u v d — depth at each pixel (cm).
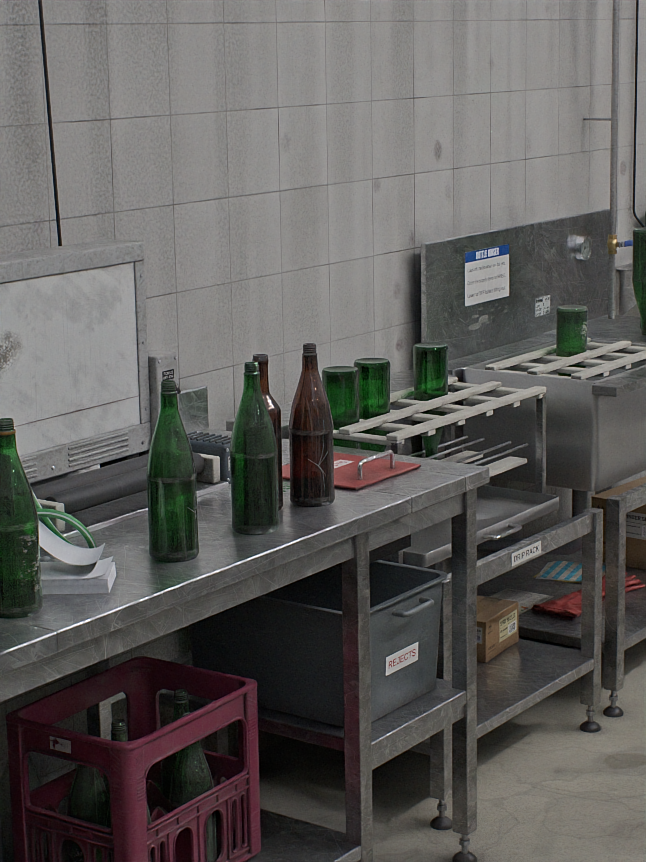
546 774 452.7
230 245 438.9
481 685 456.9
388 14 481.8
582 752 466.1
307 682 378.2
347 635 360.6
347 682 362.7
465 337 518.7
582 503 520.3
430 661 393.2
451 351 513.5
